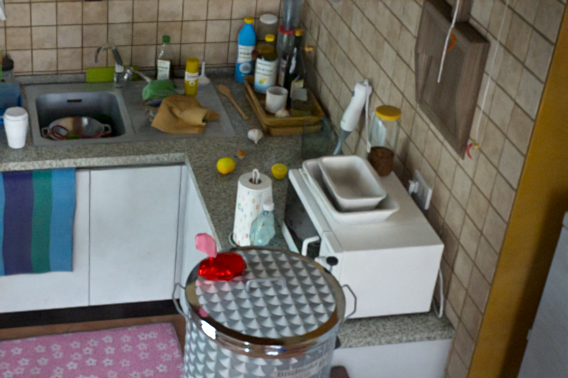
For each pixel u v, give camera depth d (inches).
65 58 168.55
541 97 99.25
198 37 170.70
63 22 165.16
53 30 165.59
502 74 105.99
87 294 163.78
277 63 163.33
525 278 111.35
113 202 155.37
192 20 169.01
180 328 169.99
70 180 151.30
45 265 158.94
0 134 154.49
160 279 164.72
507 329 115.01
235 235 132.27
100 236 158.27
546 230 108.20
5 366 160.43
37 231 155.52
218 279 98.54
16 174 149.63
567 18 94.85
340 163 125.79
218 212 138.86
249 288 98.02
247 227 129.51
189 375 101.12
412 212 122.13
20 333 167.43
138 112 162.41
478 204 112.75
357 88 140.32
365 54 142.95
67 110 168.04
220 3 168.14
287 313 95.74
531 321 115.00
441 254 117.42
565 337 103.56
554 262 104.20
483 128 110.65
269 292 98.07
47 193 152.09
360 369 121.12
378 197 118.08
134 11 166.26
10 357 162.21
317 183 122.29
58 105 167.34
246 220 129.22
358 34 145.12
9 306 162.36
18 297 161.73
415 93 124.69
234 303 96.70
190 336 99.07
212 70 173.53
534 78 99.98
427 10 118.01
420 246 116.31
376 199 117.93
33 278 160.28
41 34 165.60
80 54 168.63
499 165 107.67
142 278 163.99
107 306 169.35
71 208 154.26
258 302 96.79
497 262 109.62
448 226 120.62
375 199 117.91
